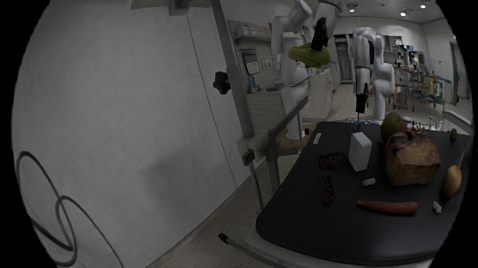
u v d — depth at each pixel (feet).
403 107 6.849
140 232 2.412
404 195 0.588
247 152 1.098
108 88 1.981
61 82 1.070
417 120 4.819
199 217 3.843
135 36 2.189
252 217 3.999
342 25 14.411
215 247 3.186
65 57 1.005
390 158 0.824
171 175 3.211
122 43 2.005
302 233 0.784
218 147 4.326
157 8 2.363
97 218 1.629
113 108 2.120
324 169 1.280
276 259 0.861
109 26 1.633
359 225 0.640
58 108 1.097
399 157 0.669
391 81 1.865
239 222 3.915
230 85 1.048
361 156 1.004
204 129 3.912
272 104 4.627
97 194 1.765
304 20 1.600
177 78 3.180
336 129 1.872
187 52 3.275
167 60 2.911
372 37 1.445
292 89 2.672
